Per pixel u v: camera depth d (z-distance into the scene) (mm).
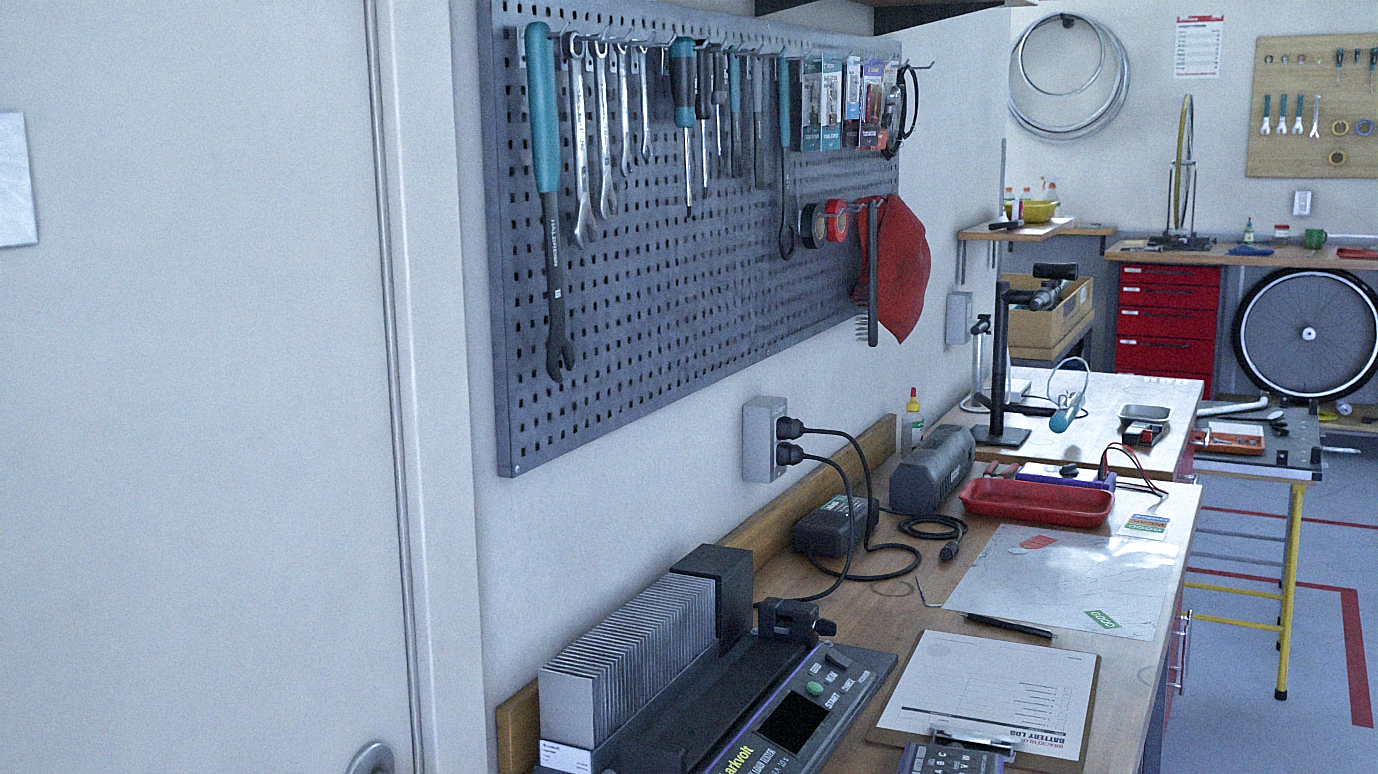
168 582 882
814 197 1955
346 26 1000
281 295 959
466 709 1198
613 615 1407
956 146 2831
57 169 776
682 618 1438
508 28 1166
